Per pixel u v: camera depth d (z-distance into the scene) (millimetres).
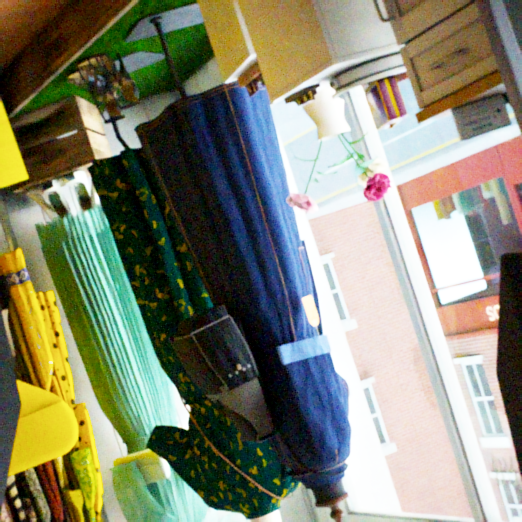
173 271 4702
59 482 4960
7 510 4849
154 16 4179
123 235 4761
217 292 4277
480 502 4515
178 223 4365
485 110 3034
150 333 4831
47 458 3627
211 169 4117
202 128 4105
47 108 5092
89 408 5552
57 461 4897
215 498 4832
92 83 4656
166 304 4742
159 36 4207
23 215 5533
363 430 5715
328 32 3237
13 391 112
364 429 5717
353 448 5693
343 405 4172
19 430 3595
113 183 4737
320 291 5707
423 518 4962
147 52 4725
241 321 4249
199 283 4693
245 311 4209
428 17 3009
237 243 4134
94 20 4175
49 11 4325
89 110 5278
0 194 5184
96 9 4140
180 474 4929
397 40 3164
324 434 4146
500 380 110
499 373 111
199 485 4894
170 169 4243
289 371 4129
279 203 4160
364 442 5712
